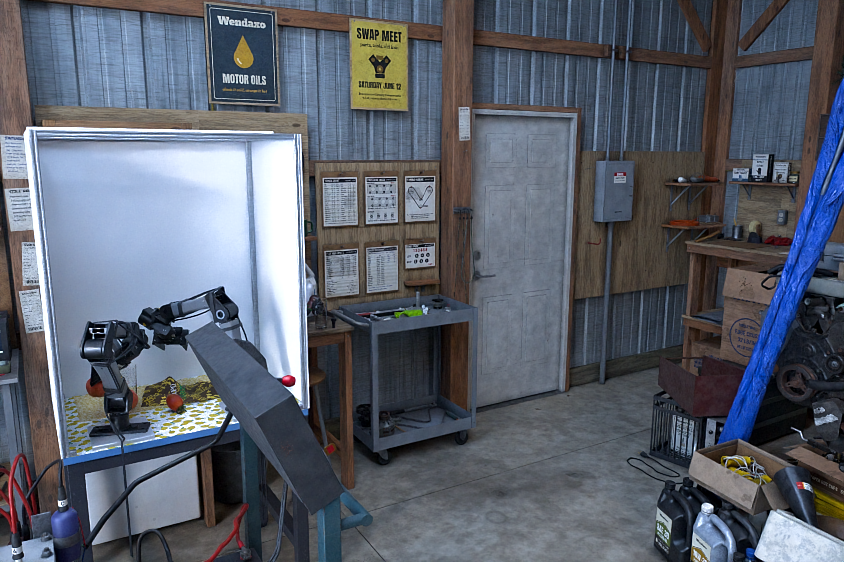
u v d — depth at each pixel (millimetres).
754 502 2721
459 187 4157
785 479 2643
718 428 3616
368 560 2952
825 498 2777
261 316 3029
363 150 3981
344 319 3738
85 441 2311
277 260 2763
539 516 3313
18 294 3042
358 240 4001
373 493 3532
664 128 5249
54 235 2603
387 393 4351
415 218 4163
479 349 4614
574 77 4706
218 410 2591
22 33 2891
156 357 2879
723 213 5570
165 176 2779
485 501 3454
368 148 4016
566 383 5036
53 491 3254
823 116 4482
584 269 4982
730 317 4266
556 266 4849
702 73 5367
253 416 1291
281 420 1310
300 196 2456
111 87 3253
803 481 2611
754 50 5214
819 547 2369
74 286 2669
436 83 4157
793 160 4977
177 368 2933
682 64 5179
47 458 3216
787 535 2467
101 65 3218
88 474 2924
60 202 2596
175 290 2875
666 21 5071
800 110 4949
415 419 4181
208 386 2800
